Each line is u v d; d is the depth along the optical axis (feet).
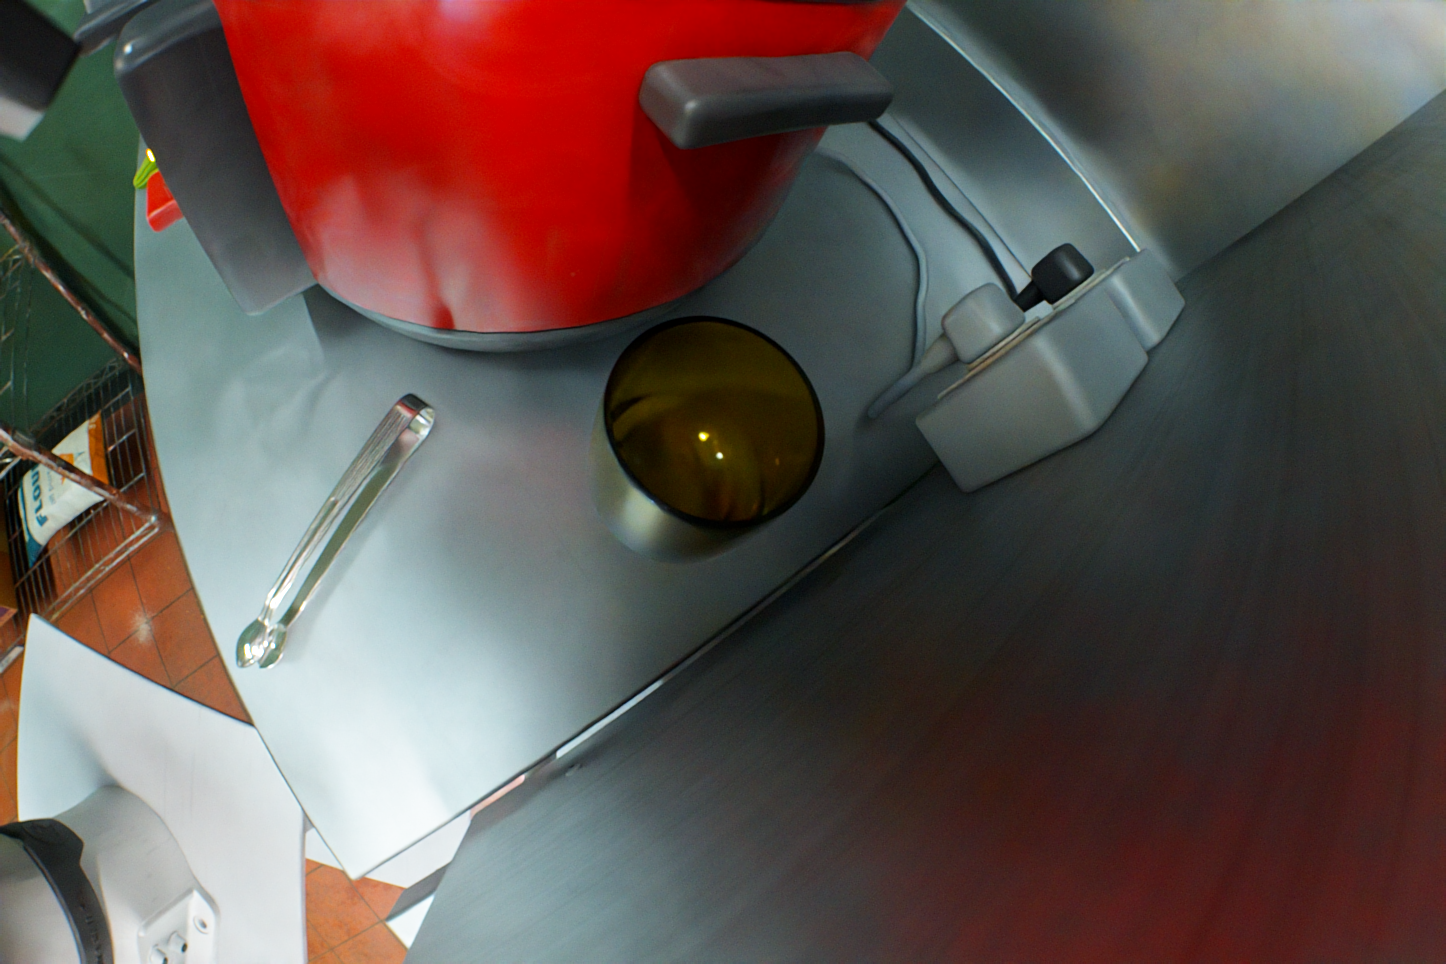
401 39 0.267
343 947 2.070
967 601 0.363
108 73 0.876
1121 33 0.846
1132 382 0.554
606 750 0.634
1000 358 0.555
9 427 0.841
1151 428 0.387
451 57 0.294
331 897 2.176
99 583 2.045
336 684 0.594
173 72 0.217
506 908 0.296
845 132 1.319
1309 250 0.401
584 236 0.537
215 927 0.635
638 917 0.217
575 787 0.539
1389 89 0.406
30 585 1.689
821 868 0.186
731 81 0.367
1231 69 0.695
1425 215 0.188
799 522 0.908
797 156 0.632
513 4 0.267
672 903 0.216
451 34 0.275
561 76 0.340
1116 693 0.166
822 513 0.928
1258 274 0.511
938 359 0.738
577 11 0.288
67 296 1.408
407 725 0.616
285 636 0.574
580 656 0.731
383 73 0.290
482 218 0.467
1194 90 0.798
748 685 0.536
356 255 0.499
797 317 1.040
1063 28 0.946
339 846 0.520
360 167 0.378
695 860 0.249
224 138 0.320
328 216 0.442
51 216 1.070
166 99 0.231
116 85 0.964
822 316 1.062
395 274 0.529
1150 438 0.369
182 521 0.553
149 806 0.679
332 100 0.304
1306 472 0.167
